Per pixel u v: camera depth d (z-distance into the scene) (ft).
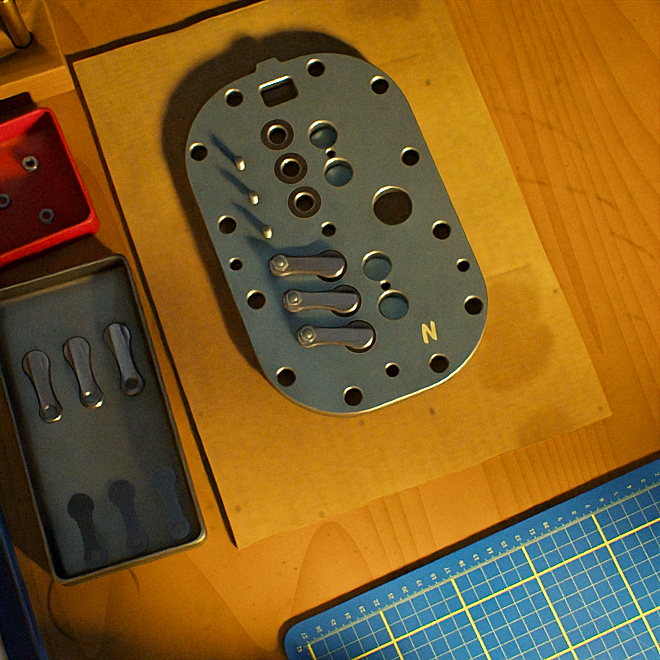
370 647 3.221
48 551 3.207
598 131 3.522
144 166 3.496
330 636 3.228
